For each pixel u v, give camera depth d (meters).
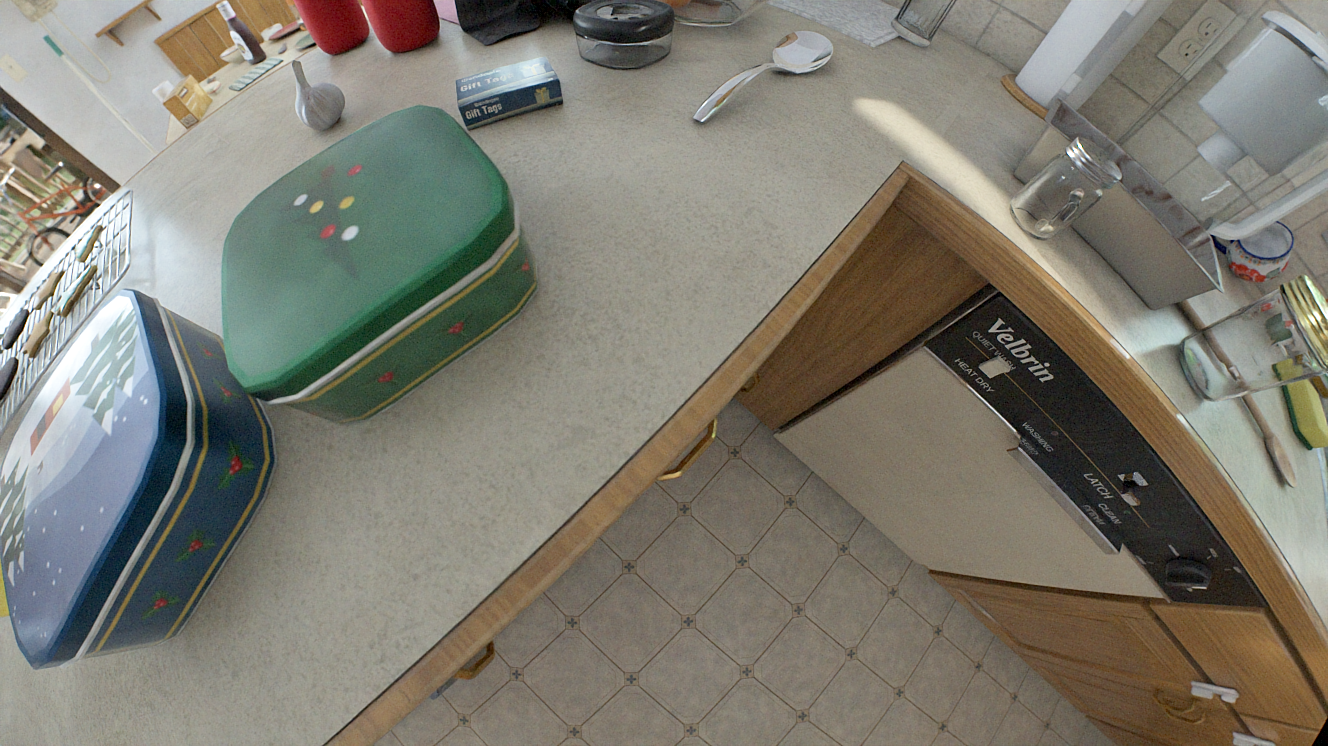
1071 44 0.279
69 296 0.176
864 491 0.771
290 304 0.125
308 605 0.130
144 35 0.721
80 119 0.677
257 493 0.143
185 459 0.103
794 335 0.627
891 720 0.730
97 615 0.068
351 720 0.112
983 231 0.245
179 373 0.117
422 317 0.145
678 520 0.984
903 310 0.414
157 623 0.097
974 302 0.329
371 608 0.134
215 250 0.224
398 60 0.350
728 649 0.839
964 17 0.435
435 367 0.176
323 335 0.119
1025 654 0.643
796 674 0.805
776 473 1.040
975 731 0.685
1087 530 0.300
